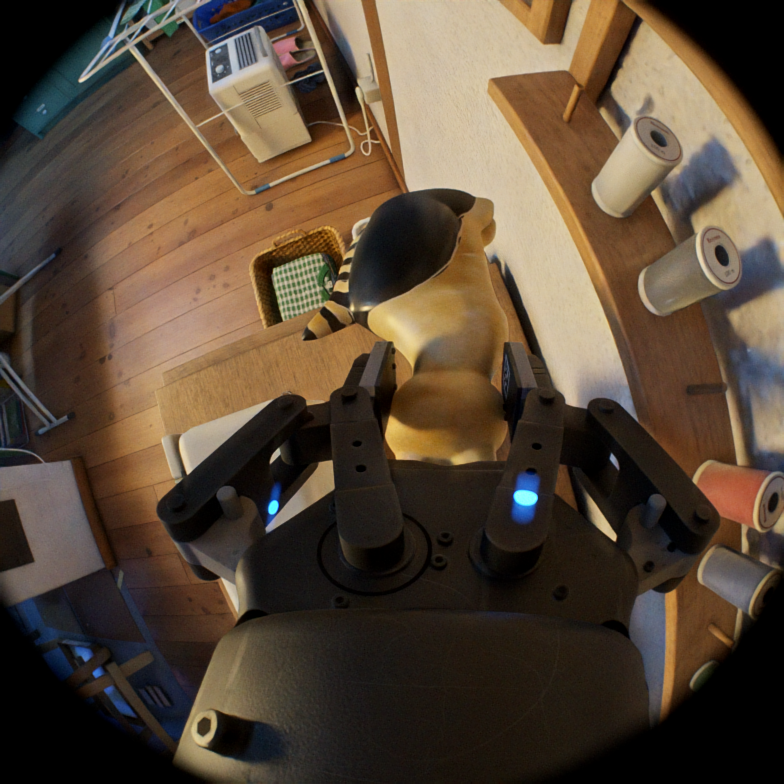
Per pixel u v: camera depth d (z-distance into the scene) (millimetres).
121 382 1426
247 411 279
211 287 1406
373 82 943
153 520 1363
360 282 191
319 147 1409
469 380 150
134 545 1367
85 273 1506
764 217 102
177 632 1316
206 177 1460
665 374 155
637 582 60
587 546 69
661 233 160
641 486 83
